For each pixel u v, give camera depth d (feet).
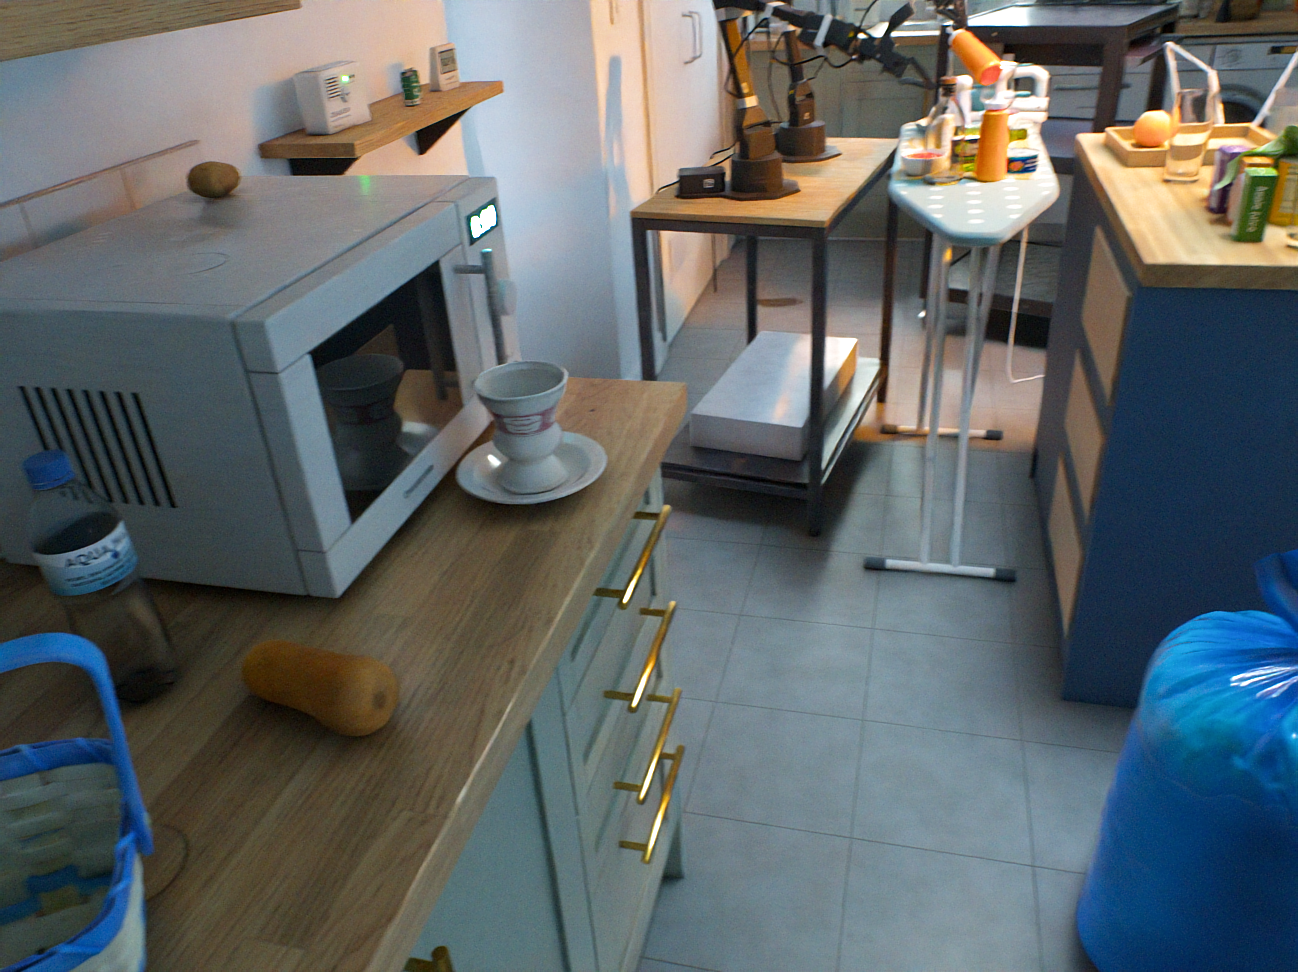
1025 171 7.195
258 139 4.562
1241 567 5.875
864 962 5.096
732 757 6.382
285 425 2.588
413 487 3.238
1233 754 4.013
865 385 9.973
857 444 9.948
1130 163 6.780
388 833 2.163
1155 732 4.275
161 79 3.964
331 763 2.357
